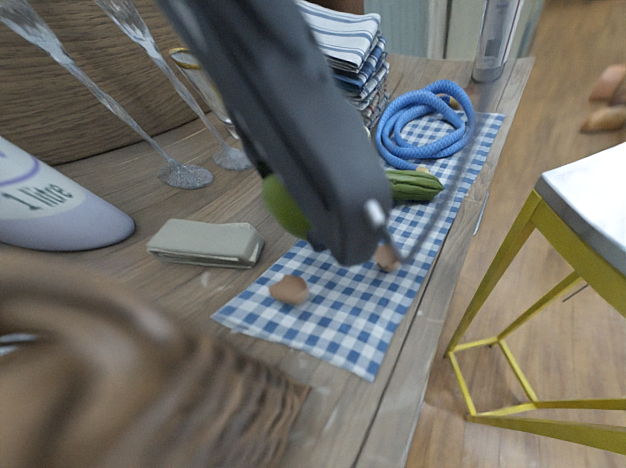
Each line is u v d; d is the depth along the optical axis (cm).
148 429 8.2
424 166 38.4
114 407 7.1
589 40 284.2
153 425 8.2
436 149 37.1
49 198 25.7
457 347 102.8
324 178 11.4
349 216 12.4
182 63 35.9
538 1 126.7
